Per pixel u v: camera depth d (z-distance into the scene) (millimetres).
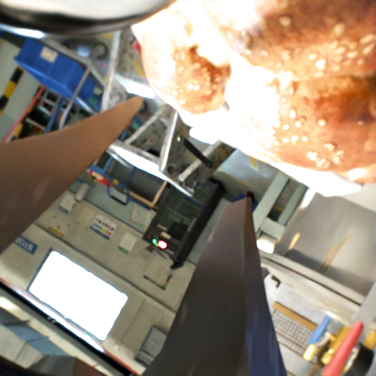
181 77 167
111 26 73
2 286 5411
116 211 6648
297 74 125
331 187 372
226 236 136
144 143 1825
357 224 700
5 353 4497
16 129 4634
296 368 2642
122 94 1658
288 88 156
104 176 3937
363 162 181
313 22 109
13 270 7015
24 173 82
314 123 160
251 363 102
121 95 1656
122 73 1558
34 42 3324
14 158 82
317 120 159
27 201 79
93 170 3936
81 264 6706
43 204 81
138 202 6018
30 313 5288
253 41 117
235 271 123
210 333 119
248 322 109
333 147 167
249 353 104
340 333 925
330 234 722
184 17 156
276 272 784
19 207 77
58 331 5125
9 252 7073
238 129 232
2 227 73
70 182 89
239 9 113
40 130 6936
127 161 1804
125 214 6601
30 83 4502
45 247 6909
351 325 786
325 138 164
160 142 5449
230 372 105
